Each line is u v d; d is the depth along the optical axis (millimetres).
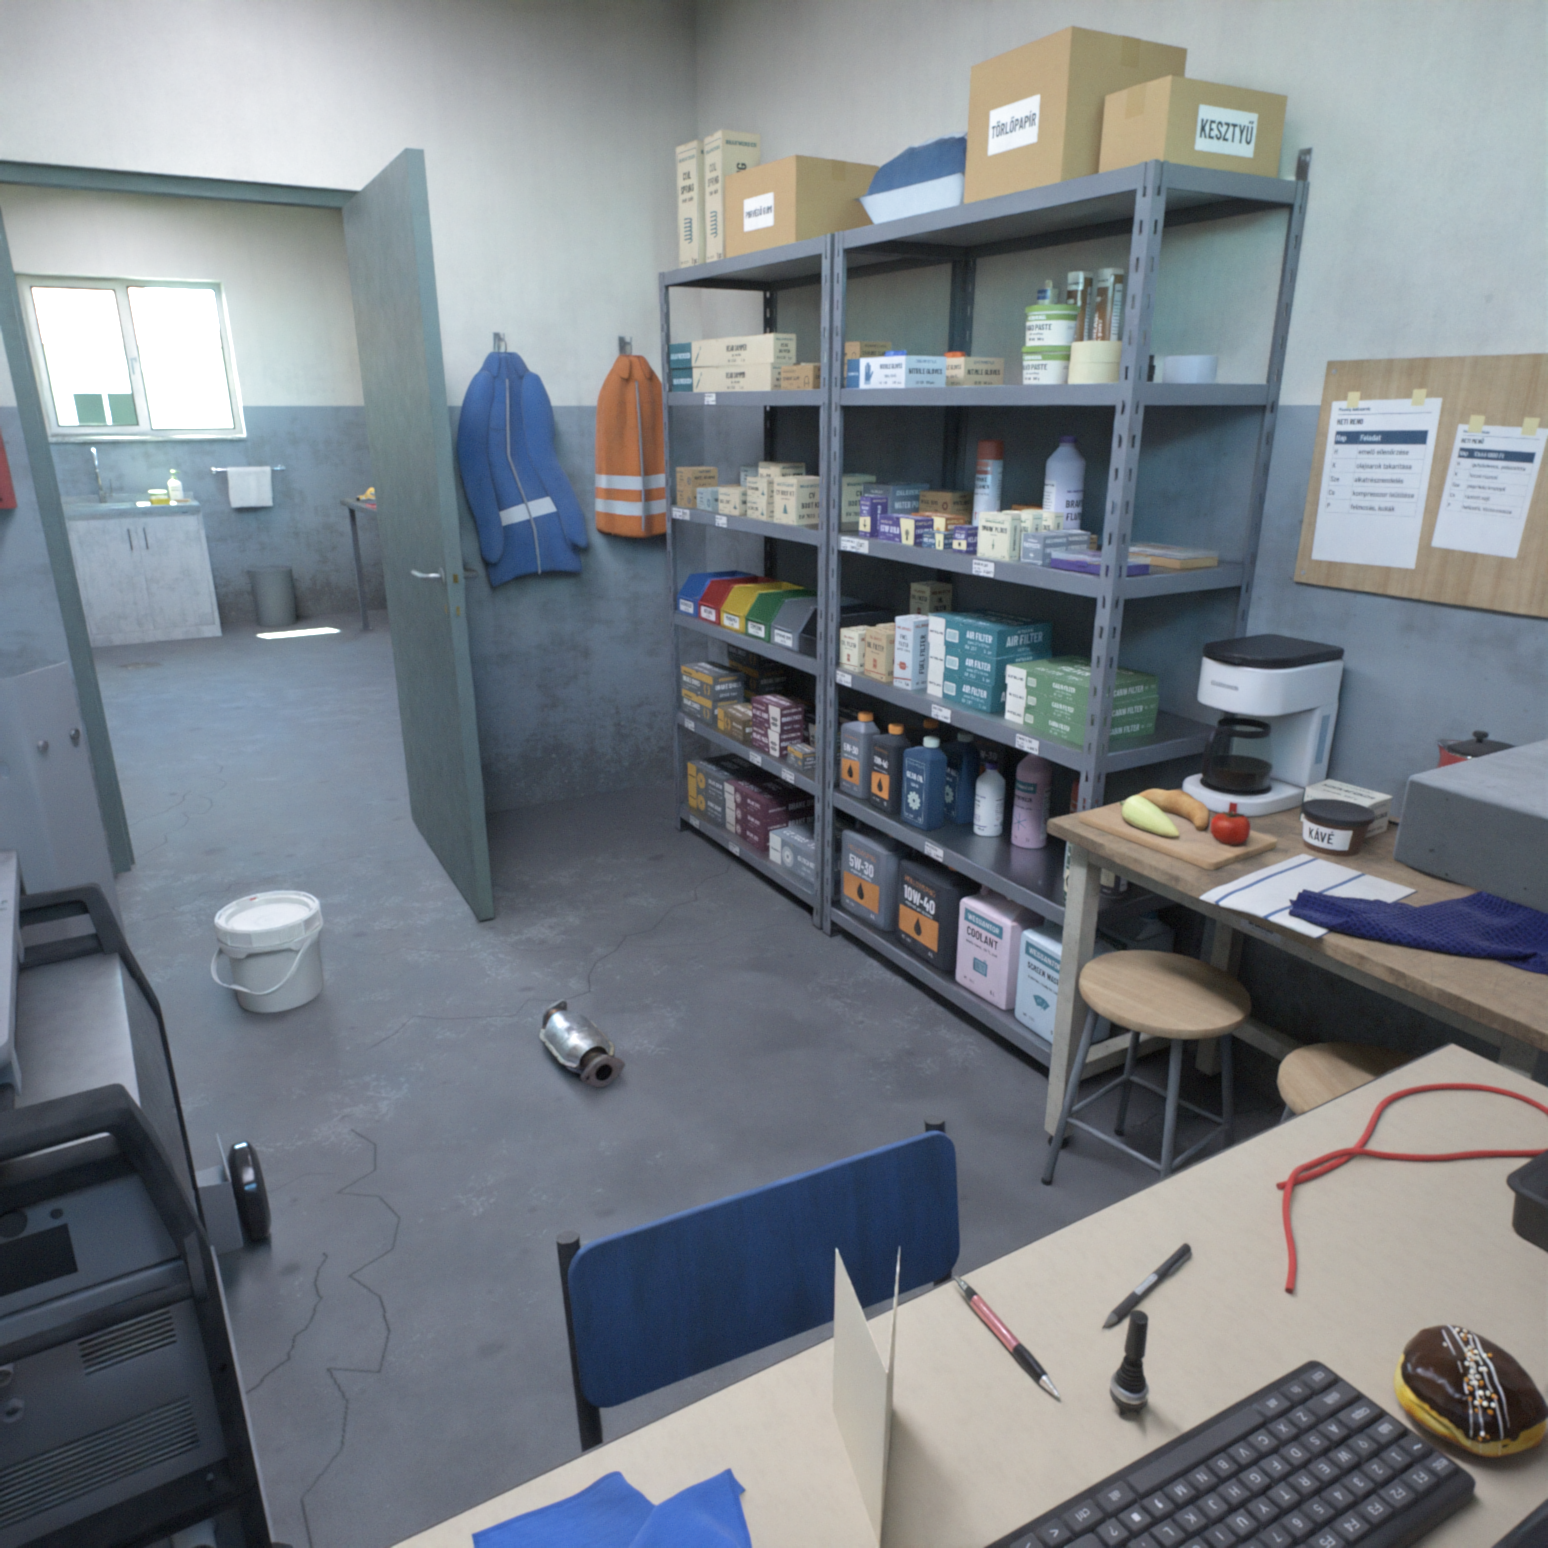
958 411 3075
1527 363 1852
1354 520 2151
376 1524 1592
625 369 4020
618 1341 1038
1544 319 1830
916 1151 1160
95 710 3639
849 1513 804
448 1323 1941
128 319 7544
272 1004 2925
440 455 2984
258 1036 2824
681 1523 778
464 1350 1885
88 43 3118
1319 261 2138
